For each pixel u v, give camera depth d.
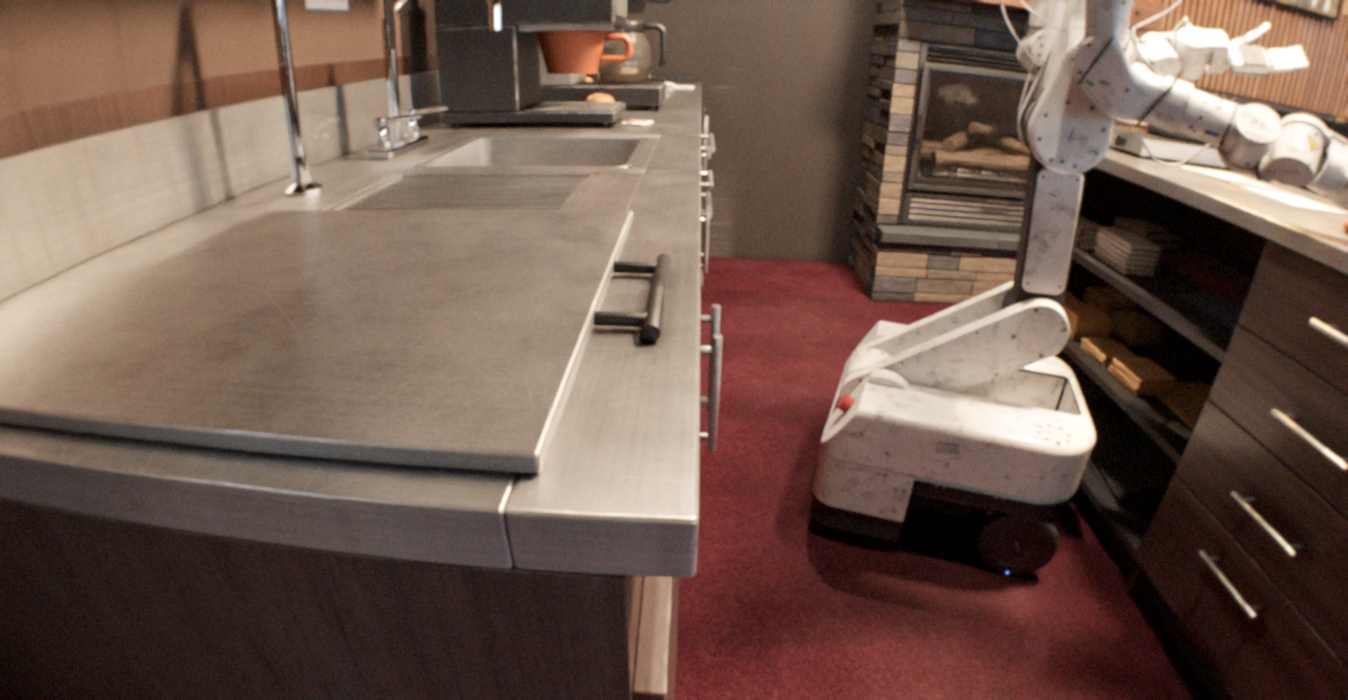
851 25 2.847
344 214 0.619
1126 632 1.204
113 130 0.557
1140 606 1.267
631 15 2.848
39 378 0.299
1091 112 1.063
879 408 1.329
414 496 0.258
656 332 0.394
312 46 0.919
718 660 1.181
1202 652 1.021
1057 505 1.276
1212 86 2.840
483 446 0.271
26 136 0.452
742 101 3.022
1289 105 2.859
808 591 1.347
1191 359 1.606
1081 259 1.593
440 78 1.261
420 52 1.332
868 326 2.637
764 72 2.958
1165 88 0.915
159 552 0.277
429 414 0.292
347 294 0.423
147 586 0.290
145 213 0.604
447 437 0.276
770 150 3.126
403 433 0.277
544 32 1.260
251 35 0.767
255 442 0.270
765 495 1.645
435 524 0.258
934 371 1.398
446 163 1.031
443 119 1.299
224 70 0.723
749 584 1.365
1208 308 1.254
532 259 0.496
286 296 0.418
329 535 0.264
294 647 0.304
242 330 0.366
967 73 2.505
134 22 0.561
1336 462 0.749
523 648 0.293
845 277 3.170
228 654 0.313
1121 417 1.751
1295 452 0.866
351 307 0.403
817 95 3.000
